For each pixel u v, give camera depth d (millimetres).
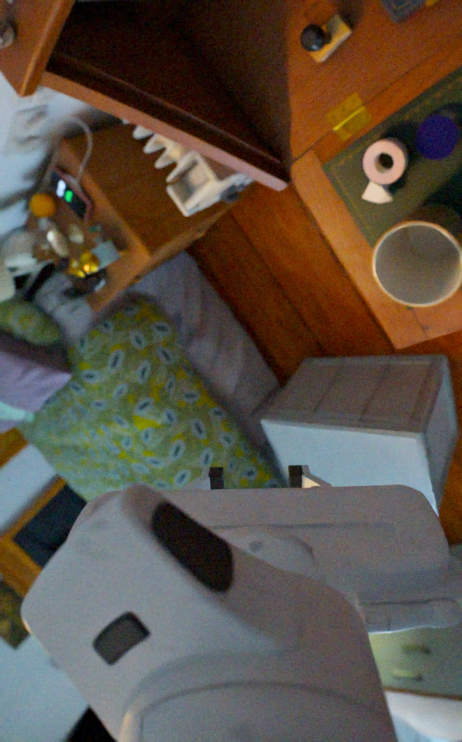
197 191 841
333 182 540
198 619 109
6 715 2757
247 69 504
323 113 492
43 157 1025
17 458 3387
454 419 1569
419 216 426
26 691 2918
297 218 1431
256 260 1636
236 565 128
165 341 1549
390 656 1821
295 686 98
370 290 609
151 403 1475
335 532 203
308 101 492
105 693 117
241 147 518
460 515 1886
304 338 1749
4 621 2966
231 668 102
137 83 417
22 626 3031
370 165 479
